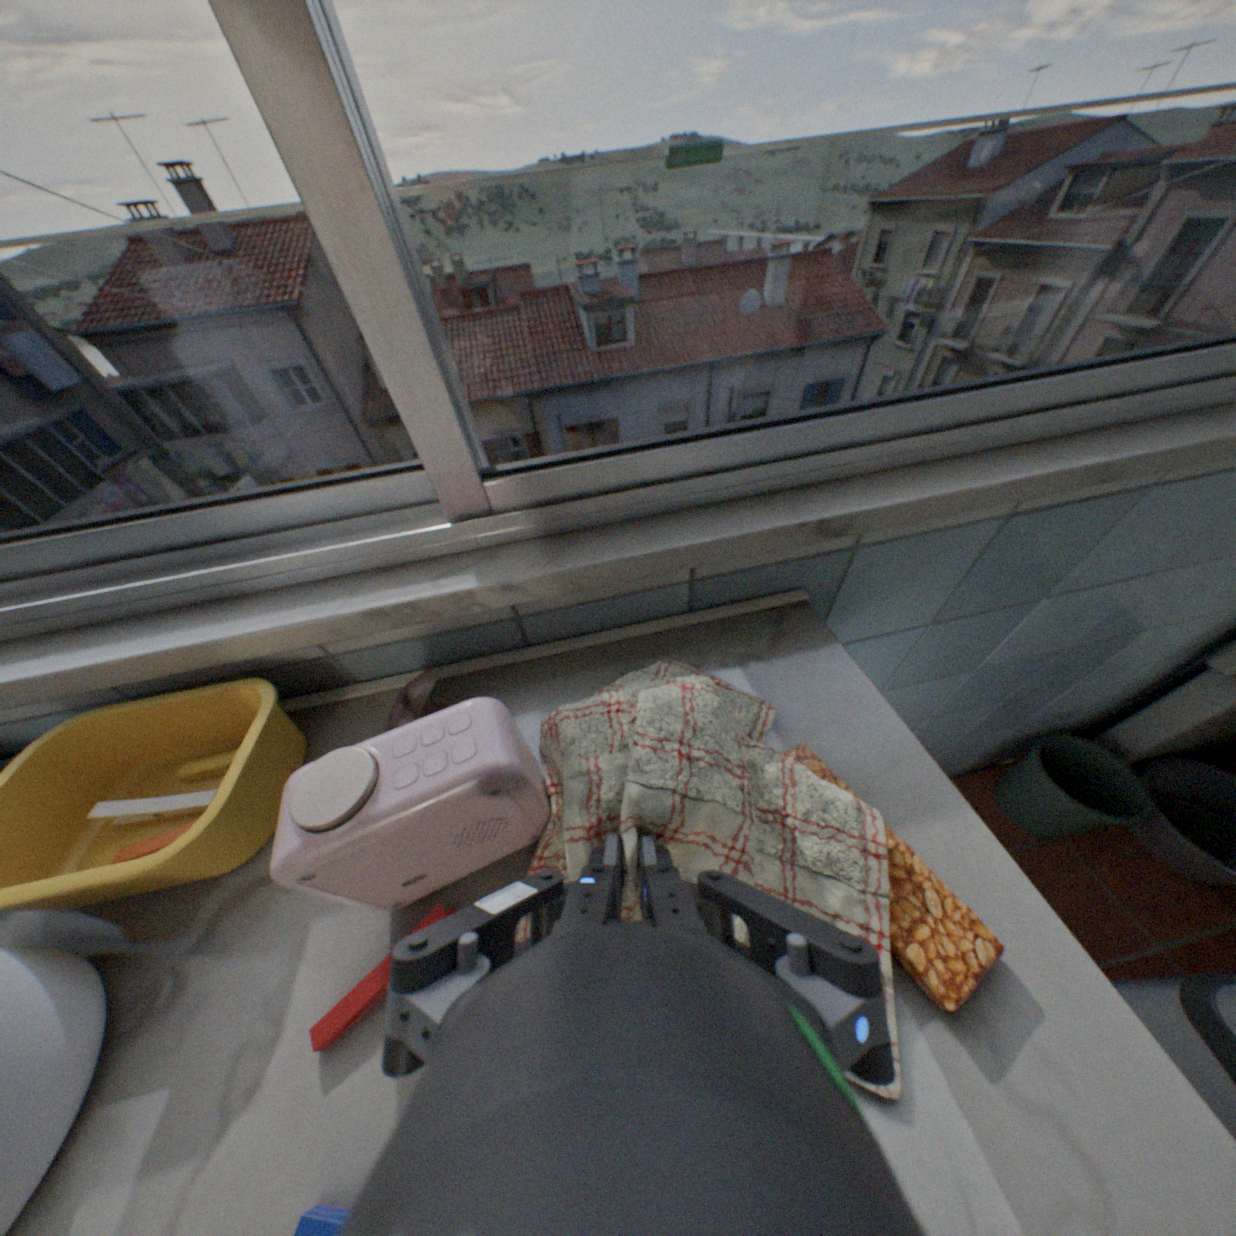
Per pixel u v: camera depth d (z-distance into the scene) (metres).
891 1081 0.091
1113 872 0.864
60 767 0.264
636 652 0.338
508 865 0.236
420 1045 0.091
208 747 0.304
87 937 0.230
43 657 0.271
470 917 0.118
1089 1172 0.148
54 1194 0.167
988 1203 0.146
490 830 0.200
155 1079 0.188
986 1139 0.155
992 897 0.205
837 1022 0.087
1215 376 0.348
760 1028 0.052
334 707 0.328
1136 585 0.496
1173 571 0.491
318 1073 0.184
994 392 0.316
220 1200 0.162
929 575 0.396
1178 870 0.851
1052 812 0.846
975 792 0.998
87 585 0.307
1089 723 0.925
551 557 0.295
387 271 0.200
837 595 0.389
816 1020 0.081
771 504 0.317
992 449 0.343
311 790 0.165
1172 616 0.586
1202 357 0.332
